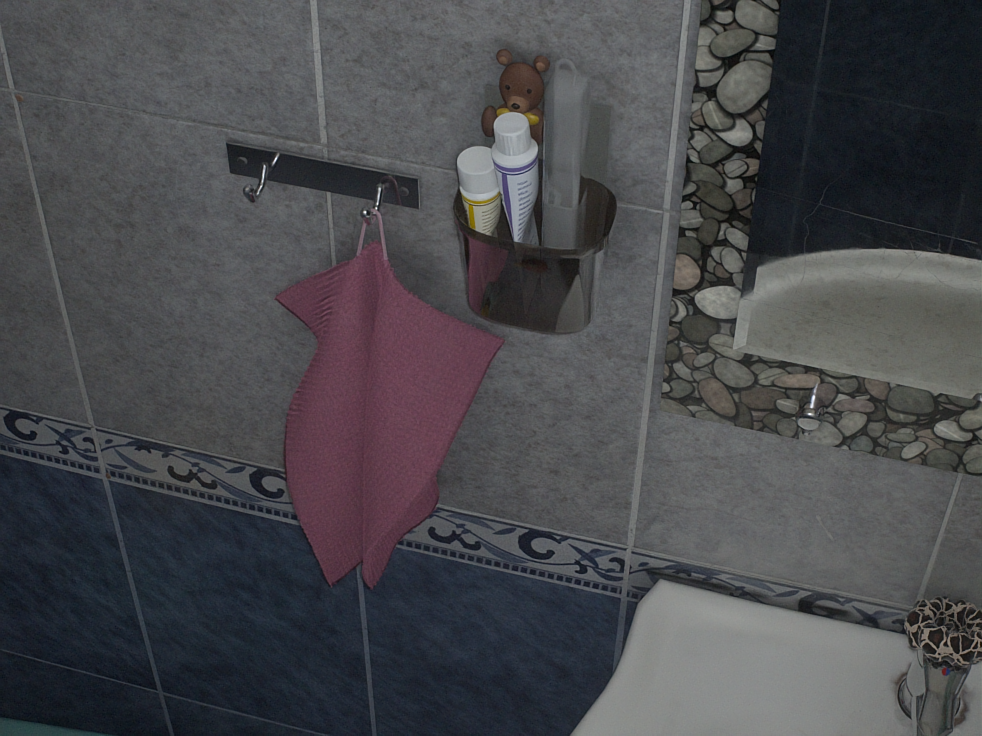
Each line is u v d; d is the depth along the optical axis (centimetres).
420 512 158.7
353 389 144.2
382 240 136.4
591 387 146.3
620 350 142.1
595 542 161.5
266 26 127.2
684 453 149.3
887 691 155.6
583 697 181.4
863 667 157.2
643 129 125.1
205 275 148.8
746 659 157.8
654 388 144.4
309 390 145.3
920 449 139.5
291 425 148.8
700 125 121.9
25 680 212.8
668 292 136.1
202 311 152.4
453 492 161.6
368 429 145.3
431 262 140.5
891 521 148.6
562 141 127.8
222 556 179.9
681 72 120.6
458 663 182.8
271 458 165.3
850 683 156.2
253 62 130.1
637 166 127.7
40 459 176.1
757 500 151.3
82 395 166.2
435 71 126.2
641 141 125.9
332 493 149.8
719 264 130.9
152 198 143.6
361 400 145.2
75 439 171.8
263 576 180.6
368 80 128.4
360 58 127.1
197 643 194.3
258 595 183.5
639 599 166.1
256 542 176.3
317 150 134.9
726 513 153.6
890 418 137.9
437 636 180.1
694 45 118.5
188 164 139.6
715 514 154.1
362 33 125.3
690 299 134.3
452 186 133.9
